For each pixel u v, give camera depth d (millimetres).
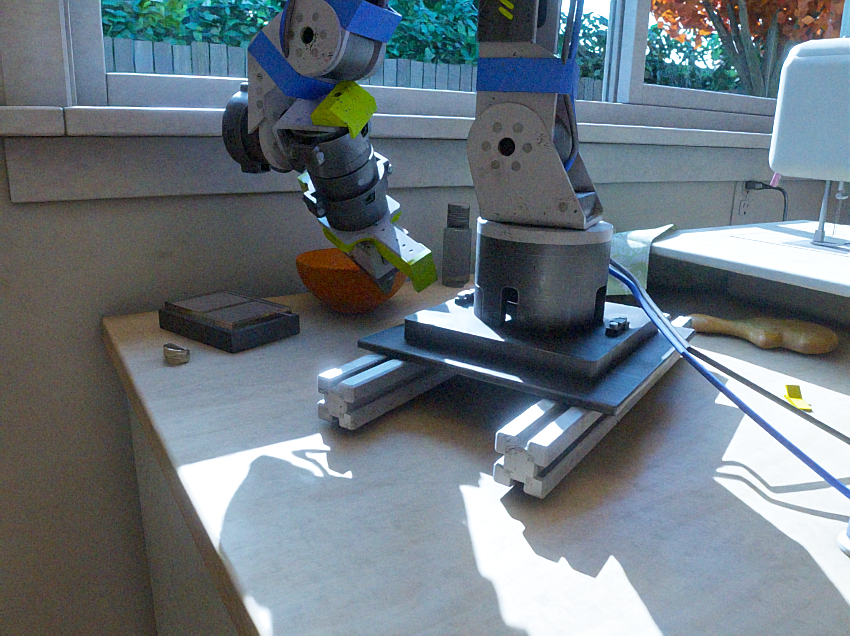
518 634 243
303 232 744
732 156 1120
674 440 405
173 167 639
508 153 434
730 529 312
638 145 985
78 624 714
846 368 540
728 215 1177
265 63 481
